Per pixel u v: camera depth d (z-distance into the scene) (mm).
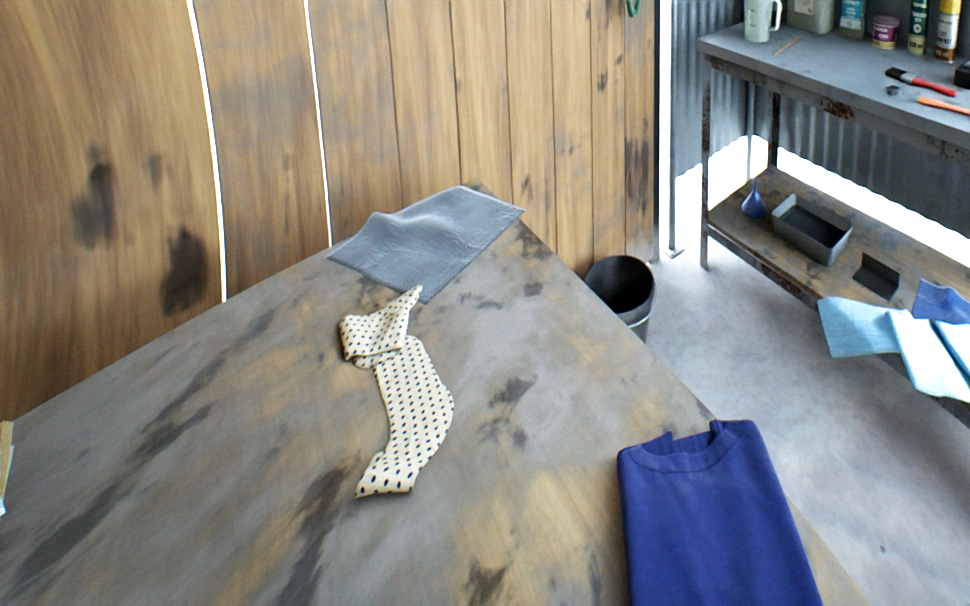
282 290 1032
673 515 657
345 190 1393
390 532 690
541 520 678
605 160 2053
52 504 833
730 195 2455
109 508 804
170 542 751
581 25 1879
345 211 1400
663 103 3903
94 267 1160
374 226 1156
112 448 863
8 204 1100
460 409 800
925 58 1994
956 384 1633
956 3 1915
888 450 1692
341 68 1347
